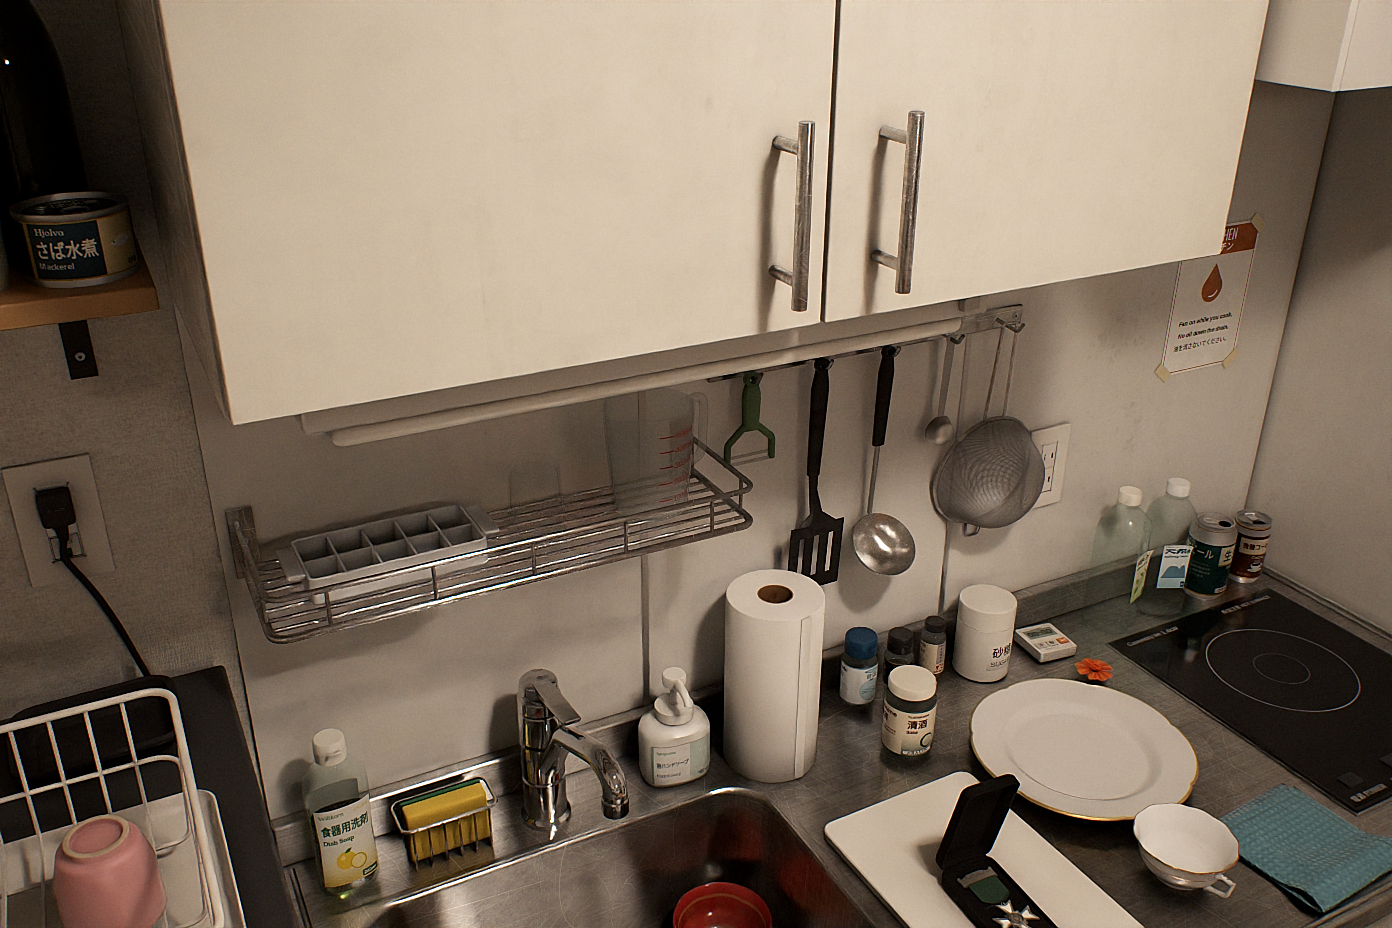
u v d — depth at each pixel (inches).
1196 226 43.89
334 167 29.17
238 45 27.20
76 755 41.24
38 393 40.88
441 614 51.28
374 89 28.91
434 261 31.20
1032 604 68.31
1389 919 52.12
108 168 39.28
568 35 30.58
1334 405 68.64
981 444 62.44
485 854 52.47
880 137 36.10
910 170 35.03
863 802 55.51
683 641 58.13
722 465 50.31
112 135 38.98
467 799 51.88
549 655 54.74
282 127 28.28
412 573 44.19
